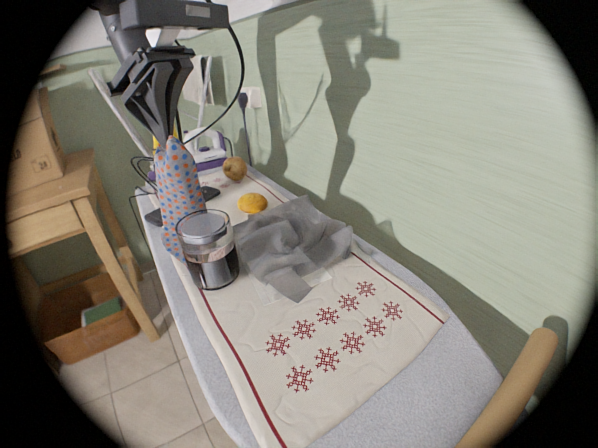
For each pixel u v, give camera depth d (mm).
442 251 484
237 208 662
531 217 340
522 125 314
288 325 372
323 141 666
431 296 413
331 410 273
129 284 1053
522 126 314
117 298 1376
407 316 381
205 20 261
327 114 621
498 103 329
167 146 334
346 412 271
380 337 353
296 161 803
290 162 834
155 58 259
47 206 741
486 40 311
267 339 353
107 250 944
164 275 459
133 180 1404
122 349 1198
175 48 281
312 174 755
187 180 370
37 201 719
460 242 447
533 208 334
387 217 572
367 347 340
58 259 1303
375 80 481
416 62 405
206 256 384
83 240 1357
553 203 310
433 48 374
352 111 554
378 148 531
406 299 408
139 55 251
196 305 402
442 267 495
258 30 737
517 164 335
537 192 324
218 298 414
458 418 256
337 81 560
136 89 293
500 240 387
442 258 488
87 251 1392
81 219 845
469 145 383
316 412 272
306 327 369
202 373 310
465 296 470
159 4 210
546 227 326
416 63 405
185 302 408
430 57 383
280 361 326
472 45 328
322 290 428
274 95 783
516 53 288
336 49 530
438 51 370
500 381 286
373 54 464
